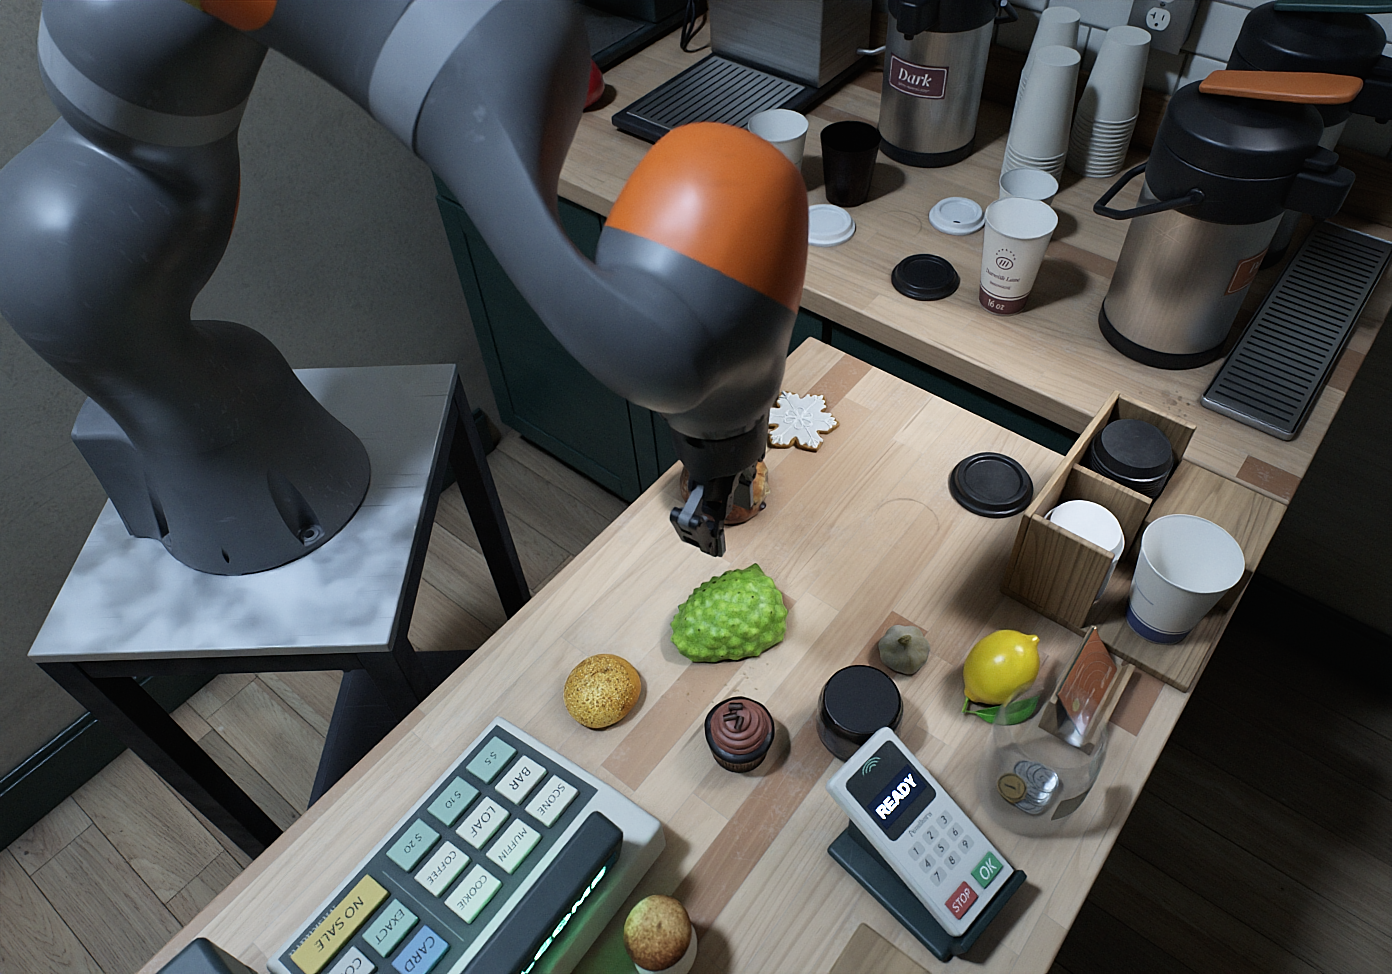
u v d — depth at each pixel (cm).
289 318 180.9
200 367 91.3
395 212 189.3
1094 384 122.2
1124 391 121.2
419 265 200.1
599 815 74.5
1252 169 102.1
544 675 97.4
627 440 201.1
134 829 183.1
